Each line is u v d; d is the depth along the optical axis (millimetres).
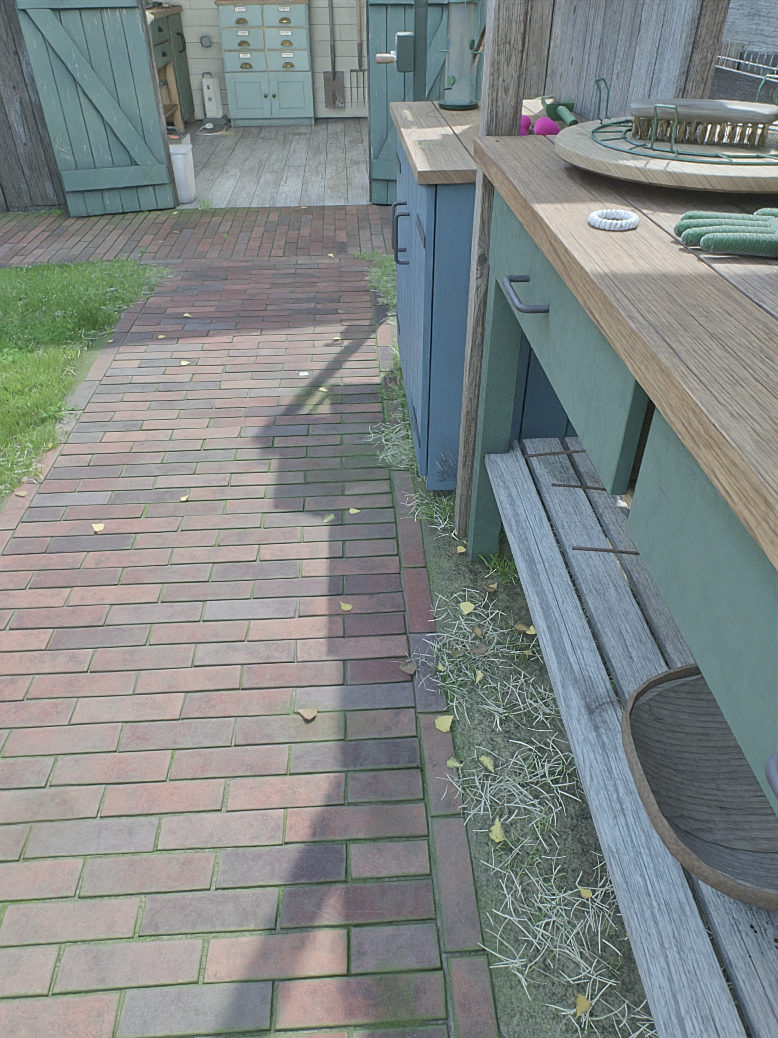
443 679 1395
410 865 1104
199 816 1172
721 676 487
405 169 1853
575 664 1033
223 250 3565
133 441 2117
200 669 1417
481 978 979
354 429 2155
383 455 2041
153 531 1772
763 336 537
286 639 1484
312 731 1300
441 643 1458
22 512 1837
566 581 1173
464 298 1526
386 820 1162
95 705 1349
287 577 1635
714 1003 693
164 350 2619
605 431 693
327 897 1066
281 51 6047
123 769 1241
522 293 1002
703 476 501
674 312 575
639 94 1465
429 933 1026
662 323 558
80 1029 937
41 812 1179
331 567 1658
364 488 1910
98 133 3832
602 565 1204
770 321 559
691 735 860
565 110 1711
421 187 1484
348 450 2061
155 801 1192
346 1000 960
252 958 1001
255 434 2138
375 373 2456
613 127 1020
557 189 900
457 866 1102
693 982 708
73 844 1136
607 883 1077
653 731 833
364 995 965
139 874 1096
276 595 1585
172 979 982
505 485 1393
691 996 698
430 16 3601
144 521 1801
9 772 1237
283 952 1007
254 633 1494
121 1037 928
